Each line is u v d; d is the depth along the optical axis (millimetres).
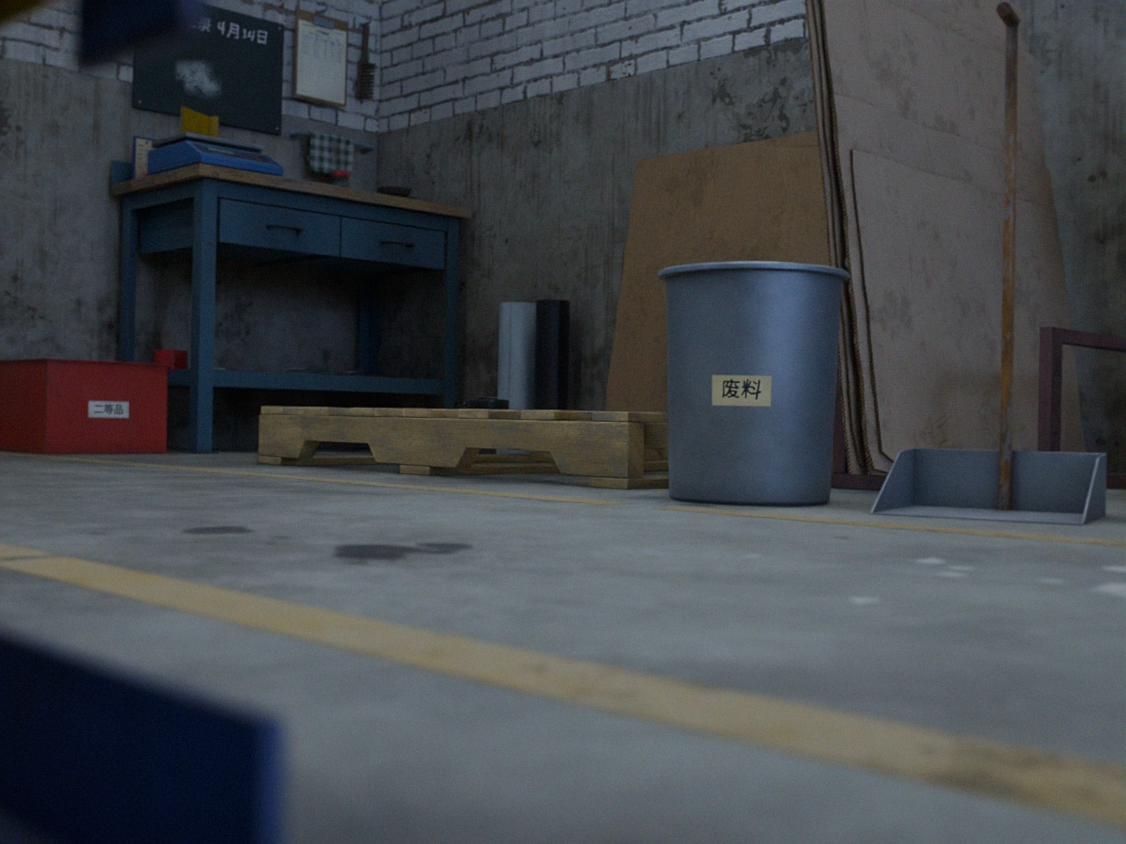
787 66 3661
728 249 3705
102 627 733
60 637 697
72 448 3563
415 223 4416
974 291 2674
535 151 4373
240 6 4555
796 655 692
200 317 3840
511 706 556
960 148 2724
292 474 2648
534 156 4376
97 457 3357
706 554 1215
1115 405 3002
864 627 792
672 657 680
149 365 3724
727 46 3815
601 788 434
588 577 1019
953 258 2626
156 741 308
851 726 528
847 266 2359
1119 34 3003
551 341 4107
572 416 2496
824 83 2404
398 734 502
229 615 785
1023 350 2804
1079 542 1410
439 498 1969
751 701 573
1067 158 3089
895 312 2433
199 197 3851
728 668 652
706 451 1964
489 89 4544
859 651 707
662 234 3892
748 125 3754
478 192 4571
